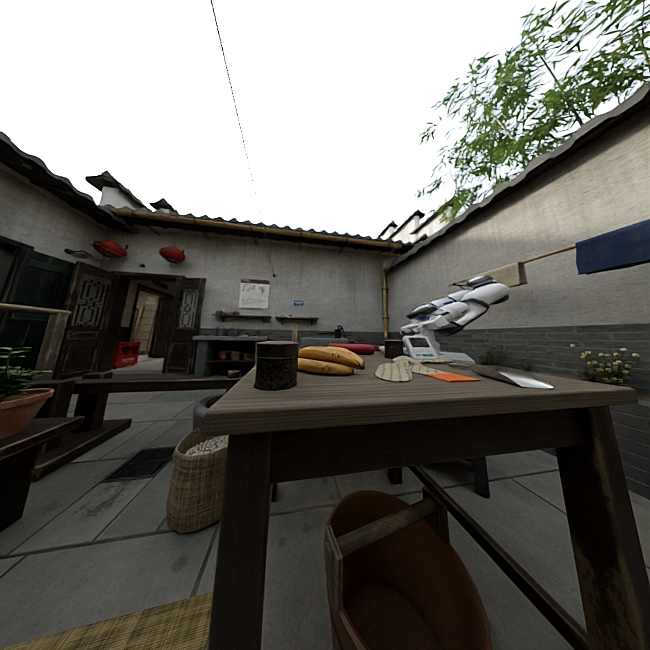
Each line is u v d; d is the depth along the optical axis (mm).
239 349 2713
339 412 165
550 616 277
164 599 368
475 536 387
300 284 3049
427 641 316
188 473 500
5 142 1481
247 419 151
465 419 220
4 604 357
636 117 939
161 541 470
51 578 396
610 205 1003
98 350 2343
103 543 463
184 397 1536
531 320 1304
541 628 339
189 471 501
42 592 375
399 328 2849
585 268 898
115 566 418
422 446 205
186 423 1091
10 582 389
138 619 339
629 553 219
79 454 782
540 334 1254
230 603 144
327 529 301
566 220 1162
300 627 335
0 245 1756
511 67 1761
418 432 207
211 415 147
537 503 597
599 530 232
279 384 207
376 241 2887
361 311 3175
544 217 1265
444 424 214
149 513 542
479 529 386
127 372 2453
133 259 2643
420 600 351
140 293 4886
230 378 966
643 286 897
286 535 489
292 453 180
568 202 1157
